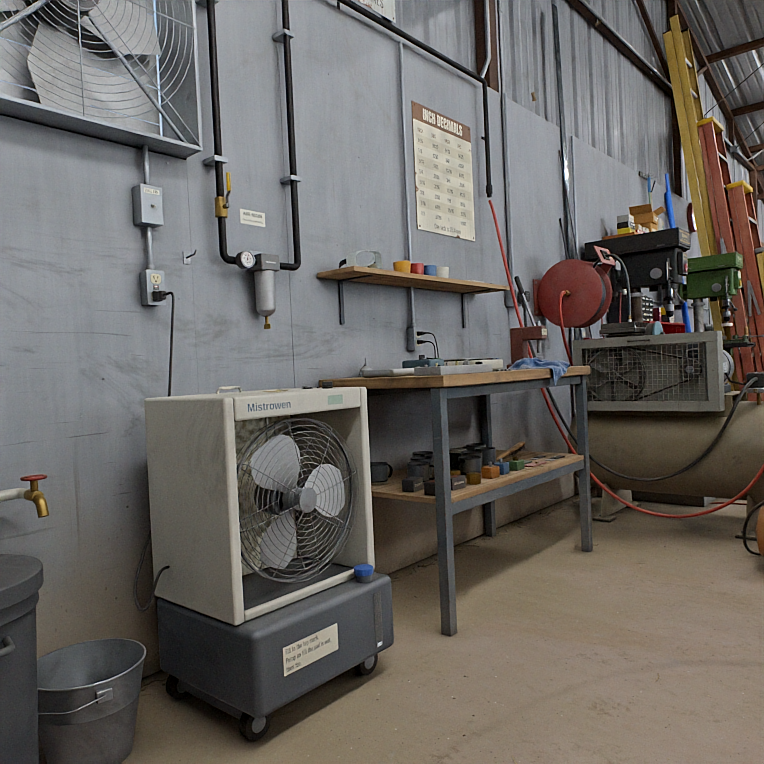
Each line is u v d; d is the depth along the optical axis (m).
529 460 2.943
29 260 1.724
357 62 2.735
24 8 1.787
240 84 2.266
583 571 2.764
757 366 5.610
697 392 3.295
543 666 1.922
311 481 1.770
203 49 2.154
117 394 1.902
